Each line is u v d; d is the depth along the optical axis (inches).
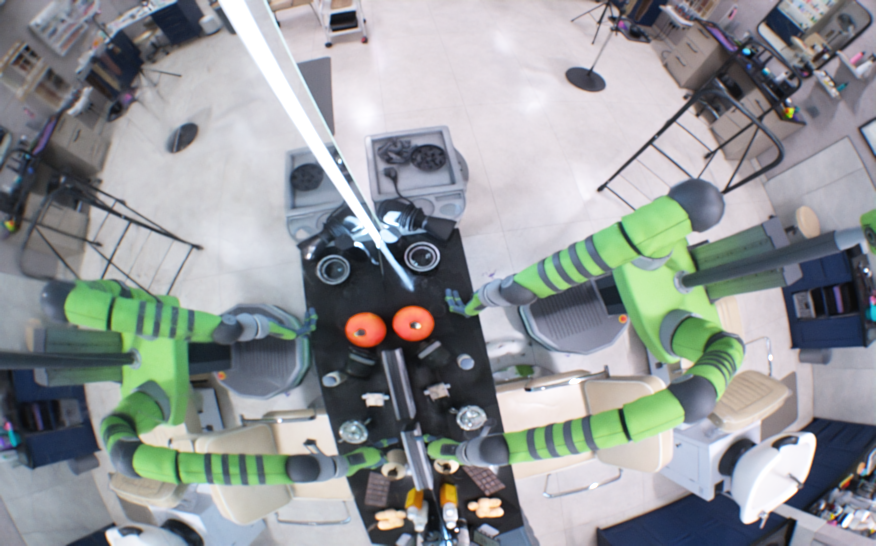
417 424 34.81
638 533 52.71
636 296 36.24
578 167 87.46
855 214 54.20
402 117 89.92
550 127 90.80
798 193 75.43
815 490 35.03
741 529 37.13
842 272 54.69
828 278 59.80
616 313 62.60
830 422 58.04
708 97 101.08
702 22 72.79
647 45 107.77
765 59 66.92
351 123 89.03
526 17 107.55
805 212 68.25
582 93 95.63
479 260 79.58
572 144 89.50
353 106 90.81
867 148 43.87
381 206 41.89
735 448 45.07
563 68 98.73
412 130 48.48
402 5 107.78
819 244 16.70
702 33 74.35
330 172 23.47
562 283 22.57
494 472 36.26
